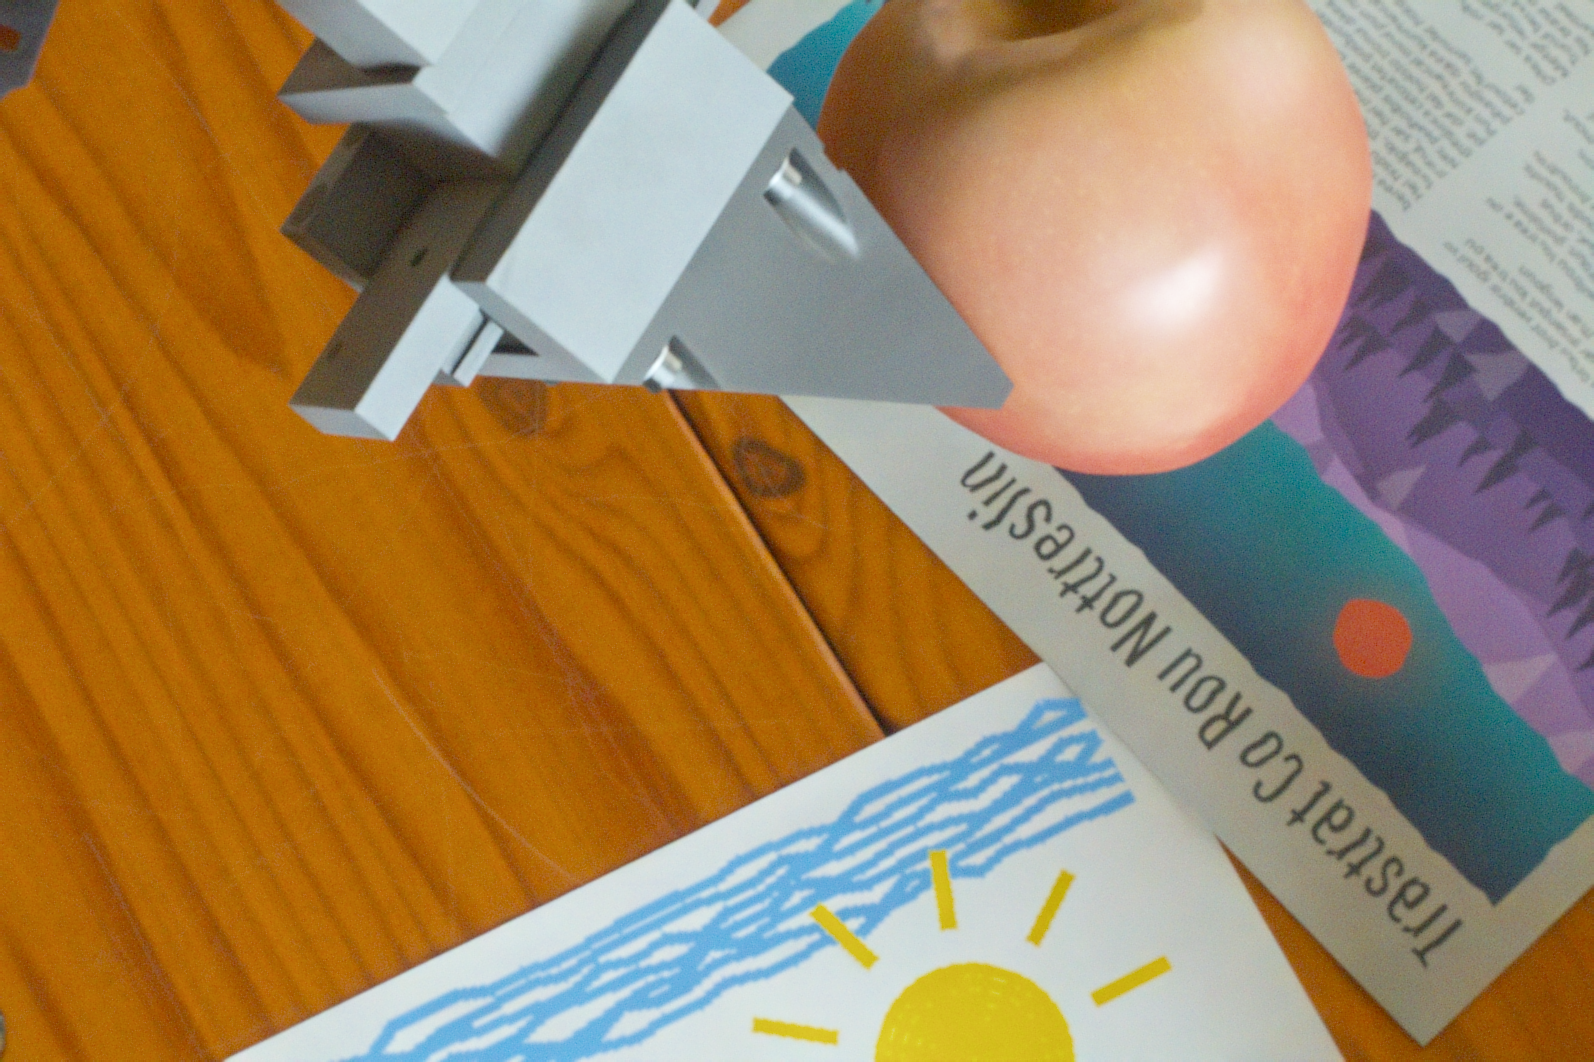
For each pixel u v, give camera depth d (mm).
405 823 602
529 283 422
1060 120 471
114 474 622
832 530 620
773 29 651
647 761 606
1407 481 622
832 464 624
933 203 479
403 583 616
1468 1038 590
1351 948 595
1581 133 645
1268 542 619
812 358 455
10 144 644
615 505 621
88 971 593
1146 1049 589
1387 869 599
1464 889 598
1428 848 601
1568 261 637
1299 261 486
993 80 475
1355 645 613
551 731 607
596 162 424
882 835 601
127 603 614
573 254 424
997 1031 590
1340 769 605
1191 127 473
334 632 613
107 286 634
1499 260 636
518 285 421
